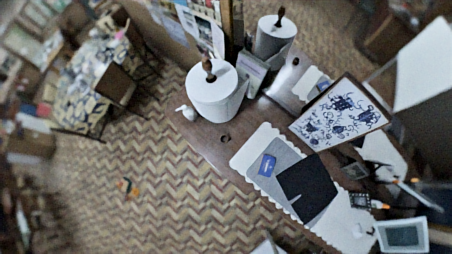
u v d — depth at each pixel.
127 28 1.026
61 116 0.966
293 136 0.669
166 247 1.275
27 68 1.633
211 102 0.452
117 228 1.315
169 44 1.455
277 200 0.589
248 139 0.673
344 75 0.302
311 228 0.542
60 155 1.597
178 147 1.605
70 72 0.904
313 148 0.636
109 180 1.497
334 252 0.489
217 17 0.574
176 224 1.362
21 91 1.704
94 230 1.274
